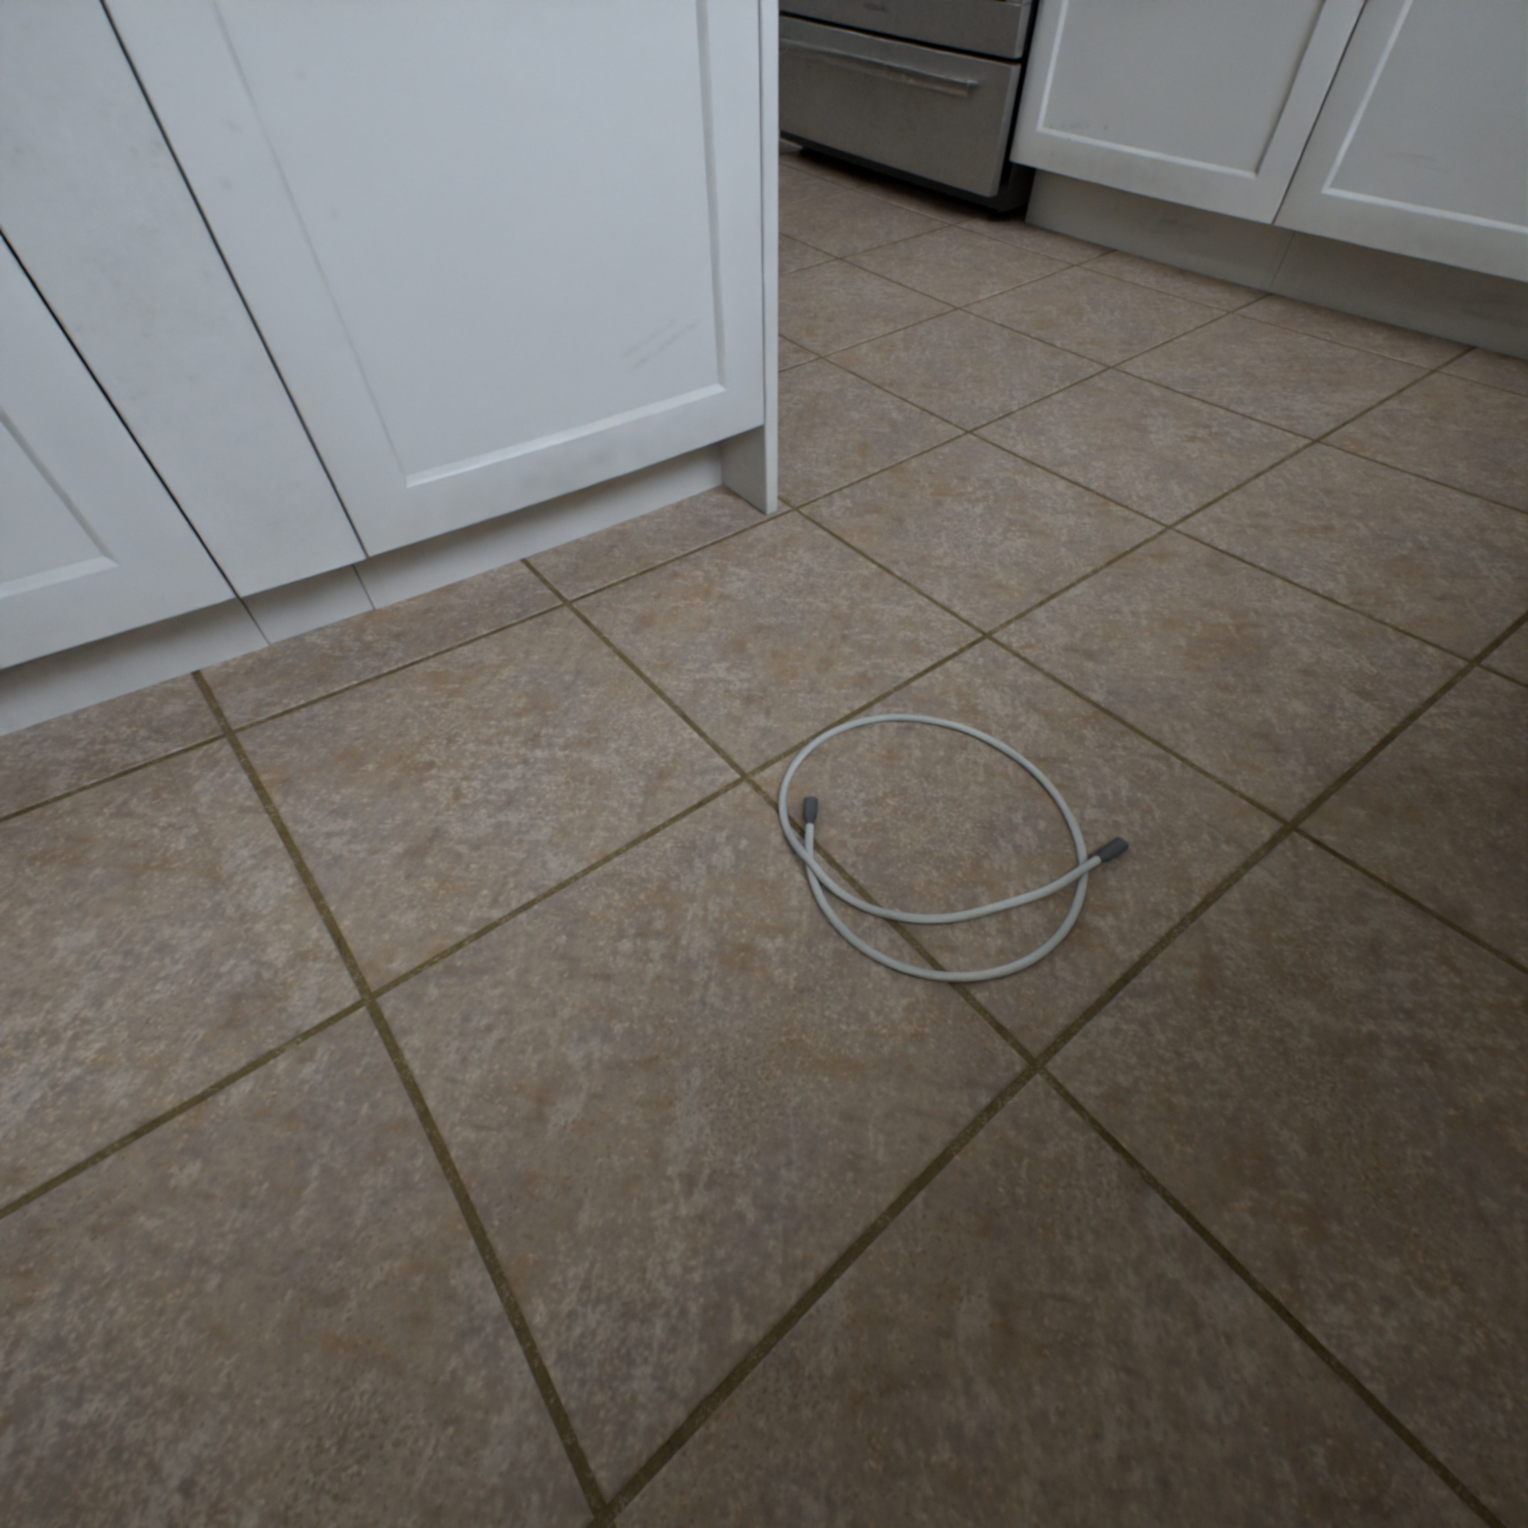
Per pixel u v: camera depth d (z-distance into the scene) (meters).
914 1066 0.544
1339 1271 0.476
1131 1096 0.535
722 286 0.801
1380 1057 0.559
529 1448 0.420
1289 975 0.597
